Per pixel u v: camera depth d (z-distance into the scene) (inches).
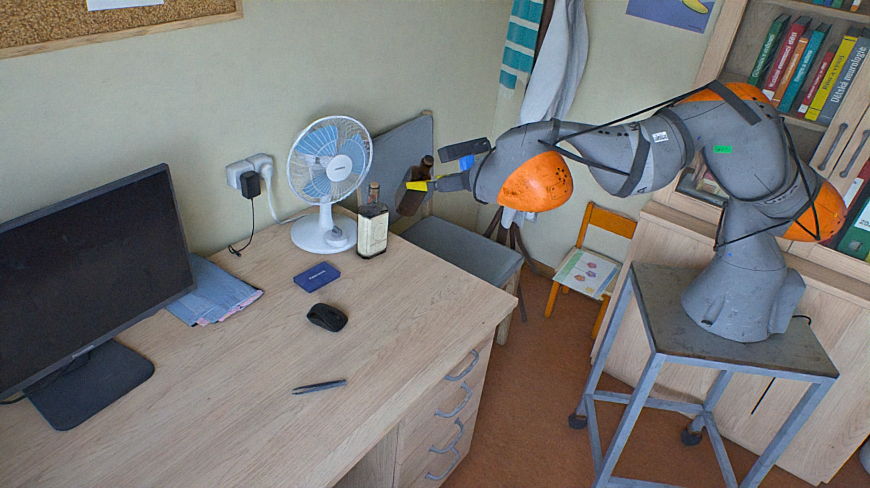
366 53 72.39
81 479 41.16
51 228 40.12
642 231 78.78
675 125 40.33
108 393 46.81
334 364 52.36
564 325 104.26
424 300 60.87
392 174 80.75
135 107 50.98
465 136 102.26
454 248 87.62
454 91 93.02
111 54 47.45
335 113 72.34
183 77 53.52
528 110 82.11
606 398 81.07
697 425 82.29
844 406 72.33
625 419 63.02
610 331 73.87
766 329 58.60
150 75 50.88
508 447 81.79
